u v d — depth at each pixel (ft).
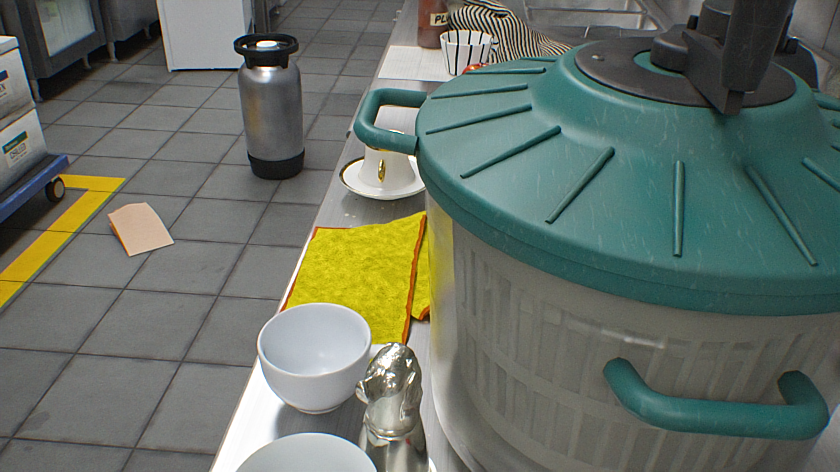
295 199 8.726
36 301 6.807
